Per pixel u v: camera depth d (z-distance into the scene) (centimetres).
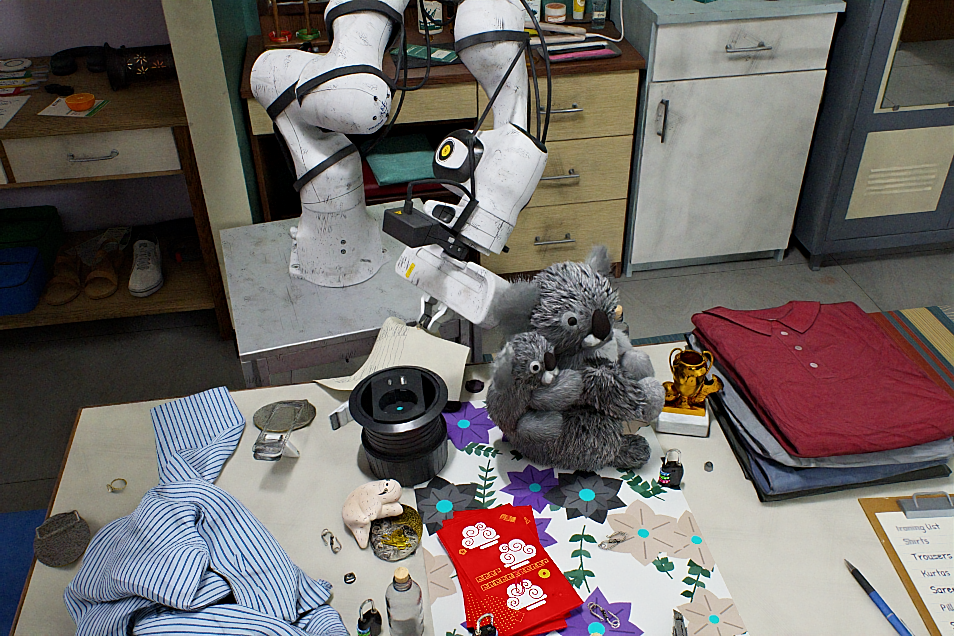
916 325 264.5
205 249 246.2
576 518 110.5
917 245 302.0
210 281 252.3
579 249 277.8
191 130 217.4
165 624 87.0
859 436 108.9
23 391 247.8
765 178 273.1
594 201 269.1
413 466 112.9
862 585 101.3
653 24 241.0
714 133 261.3
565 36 254.6
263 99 142.7
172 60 231.9
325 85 134.4
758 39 246.2
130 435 124.7
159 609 90.4
